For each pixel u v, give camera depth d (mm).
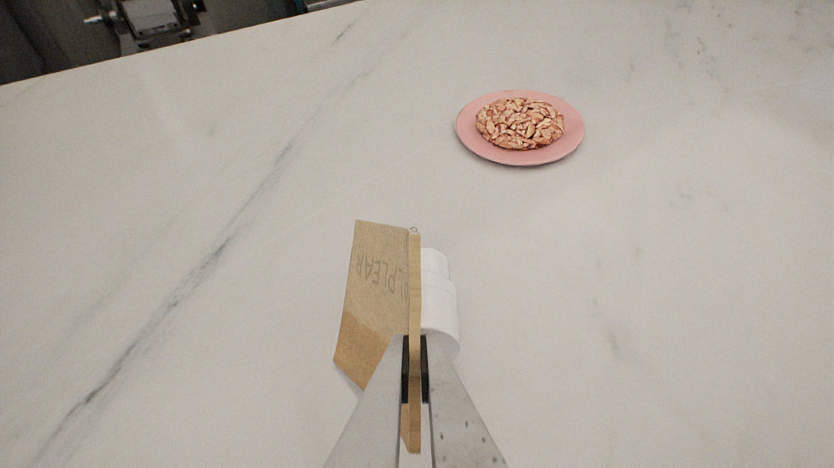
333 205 329
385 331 205
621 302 264
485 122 363
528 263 286
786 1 496
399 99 413
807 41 440
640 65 428
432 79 432
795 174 324
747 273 272
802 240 286
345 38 495
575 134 357
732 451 210
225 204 335
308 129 390
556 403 229
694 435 215
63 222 332
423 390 146
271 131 391
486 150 352
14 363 260
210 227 321
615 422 221
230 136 390
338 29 510
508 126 355
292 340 260
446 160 354
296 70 456
